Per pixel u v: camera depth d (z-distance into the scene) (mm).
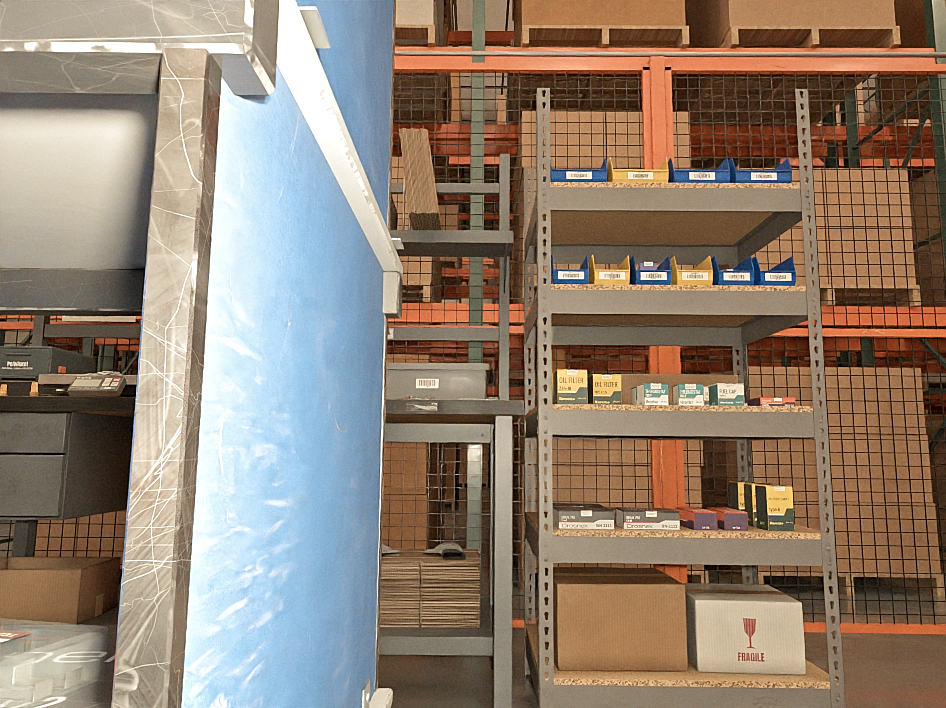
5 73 235
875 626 2708
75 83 241
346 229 459
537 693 1992
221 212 236
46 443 1998
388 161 669
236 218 250
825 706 1900
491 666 2562
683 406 2016
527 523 2430
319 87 320
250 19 222
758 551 1957
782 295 2058
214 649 233
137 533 200
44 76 237
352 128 478
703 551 1958
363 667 545
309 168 358
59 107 340
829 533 1961
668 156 2977
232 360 247
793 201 2097
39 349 2320
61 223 516
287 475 321
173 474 202
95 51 222
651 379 2413
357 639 516
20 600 2147
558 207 2099
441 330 2752
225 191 239
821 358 2029
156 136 217
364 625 548
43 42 220
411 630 2117
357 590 514
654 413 2012
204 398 222
